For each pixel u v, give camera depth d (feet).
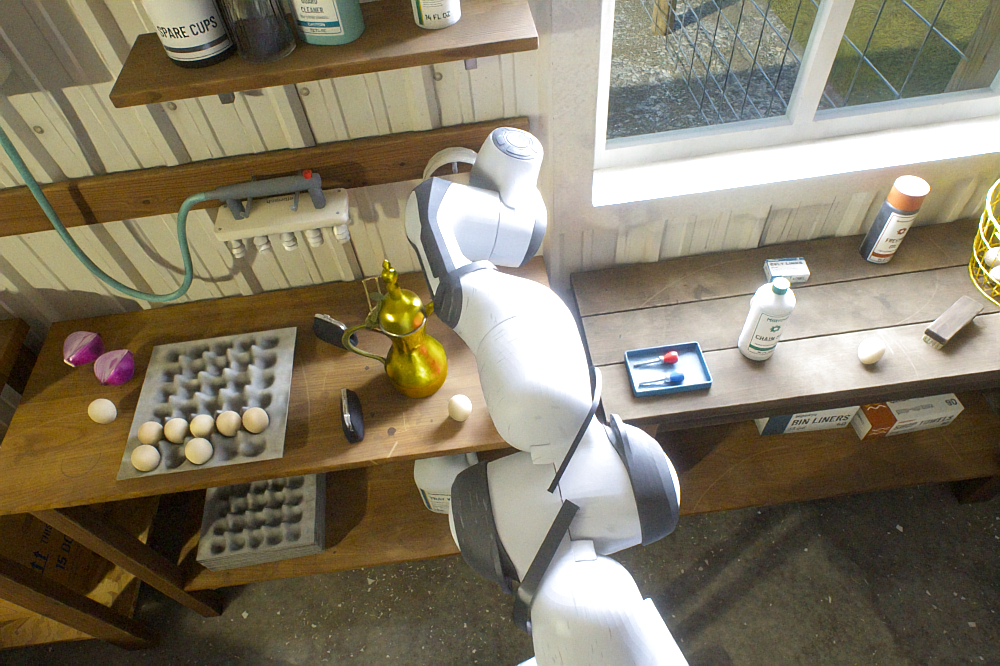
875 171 4.294
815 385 4.007
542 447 1.897
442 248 2.371
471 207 2.631
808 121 4.302
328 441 3.818
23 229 3.895
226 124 3.637
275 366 4.102
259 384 4.080
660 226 4.520
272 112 3.607
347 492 5.856
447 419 3.835
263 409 3.991
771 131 4.345
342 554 5.506
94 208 3.827
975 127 4.352
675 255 4.862
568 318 2.113
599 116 4.119
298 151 3.691
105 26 3.115
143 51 3.008
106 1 3.068
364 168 3.796
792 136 4.395
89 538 4.428
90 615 5.070
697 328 4.359
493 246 2.699
